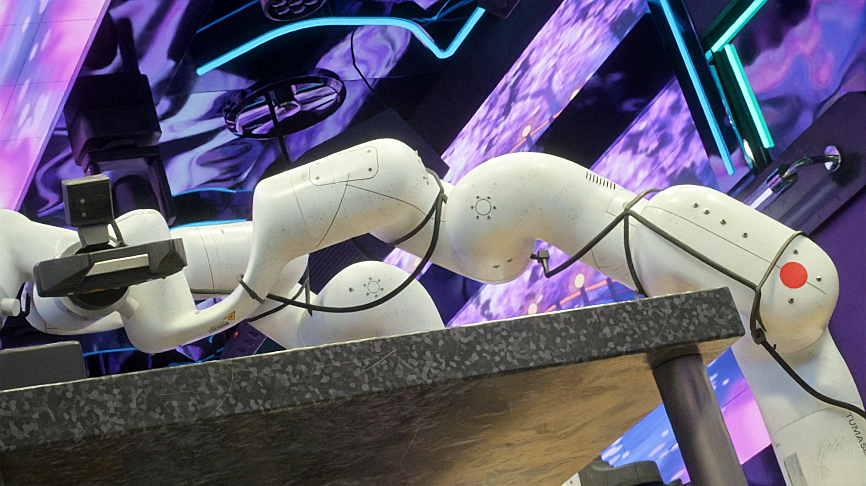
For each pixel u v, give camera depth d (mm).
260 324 2410
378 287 2322
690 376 1416
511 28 5772
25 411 1189
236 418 1245
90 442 1203
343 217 1968
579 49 5460
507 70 5818
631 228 1923
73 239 2204
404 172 1965
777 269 1822
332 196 1963
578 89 5488
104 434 1203
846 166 4473
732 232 1837
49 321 1974
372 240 5583
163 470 1300
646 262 1868
